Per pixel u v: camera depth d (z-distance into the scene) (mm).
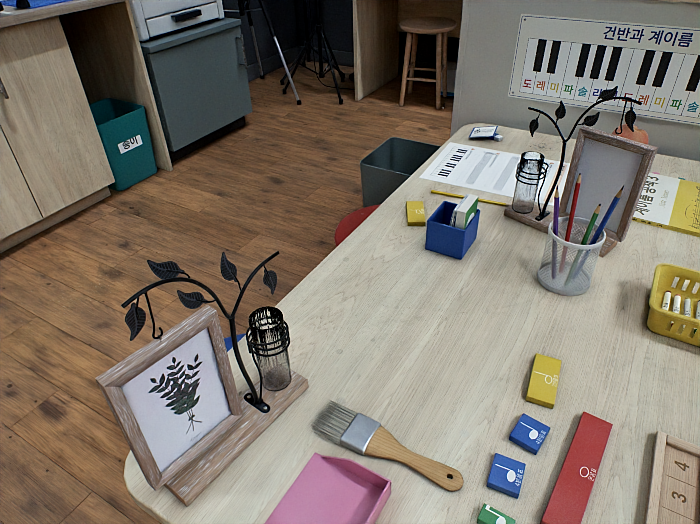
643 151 768
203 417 555
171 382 496
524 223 968
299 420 629
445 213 938
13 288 1748
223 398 570
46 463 1209
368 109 3024
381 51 3217
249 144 2664
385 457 578
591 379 667
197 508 543
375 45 3130
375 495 547
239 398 639
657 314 708
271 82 3488
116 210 2154
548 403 628
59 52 1832
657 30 1093
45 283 1766
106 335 1551
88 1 1830
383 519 528
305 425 623
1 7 1611
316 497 547
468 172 1144
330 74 3596
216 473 567
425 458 573
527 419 609
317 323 766
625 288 811
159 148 2385
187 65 2341
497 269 859
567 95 1256
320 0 3584
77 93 1933
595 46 1169
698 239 912
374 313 780
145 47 2138
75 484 1164
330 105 3096
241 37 2528
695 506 524
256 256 1859
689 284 773
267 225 2026
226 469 579
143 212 2134
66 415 1318
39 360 1476
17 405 1348
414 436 606
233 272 524
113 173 2226
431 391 658
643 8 1088
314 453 591
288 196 2209
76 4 1797
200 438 564
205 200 2201
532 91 1294
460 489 552
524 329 744
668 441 578
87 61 2316
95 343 1525
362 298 809
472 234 898
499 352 709
